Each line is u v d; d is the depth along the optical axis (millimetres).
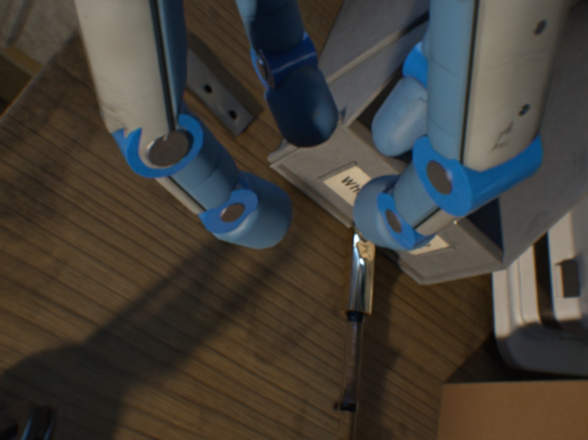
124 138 115
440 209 117
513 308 422
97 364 251
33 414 179
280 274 324
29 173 253
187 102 314
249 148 333
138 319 267
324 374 325
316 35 393
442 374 386
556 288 399
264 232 160
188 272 289
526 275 424
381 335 360
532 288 418
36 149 258
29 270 243
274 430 296
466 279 428
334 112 182
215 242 303
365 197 156
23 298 239
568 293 390
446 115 95
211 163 132
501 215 368
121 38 97
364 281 332
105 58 101
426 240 151
